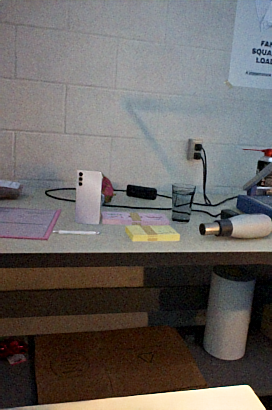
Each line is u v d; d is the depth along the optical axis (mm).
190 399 661
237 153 1843
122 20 1587
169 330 1786
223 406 651
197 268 1939
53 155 1650
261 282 2047
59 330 1846
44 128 1616
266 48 1754
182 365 1543
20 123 1590
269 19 1726
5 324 1777
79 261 963
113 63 1618
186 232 1194
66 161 1668
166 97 1703
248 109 1803
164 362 1552
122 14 1582
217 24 1679
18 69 1541
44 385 1371
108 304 1760
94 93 1629
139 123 1702
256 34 1728
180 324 1993
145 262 1005
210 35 1683
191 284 1952
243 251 1067
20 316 1677
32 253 932
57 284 1789
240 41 1719
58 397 1320
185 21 1645
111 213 1276
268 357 1670
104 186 1456
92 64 1600
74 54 1576
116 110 1666
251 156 1863
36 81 1567
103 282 1840
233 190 1883
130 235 1094
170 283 1924
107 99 1647
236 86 1764
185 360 1576
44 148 1635
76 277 1803
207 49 1695
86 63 1594
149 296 1798
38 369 1451
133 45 1620
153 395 663
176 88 1703
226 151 1827
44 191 1589
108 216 1238
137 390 1384
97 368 1483
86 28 1563
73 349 1587
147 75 1662
